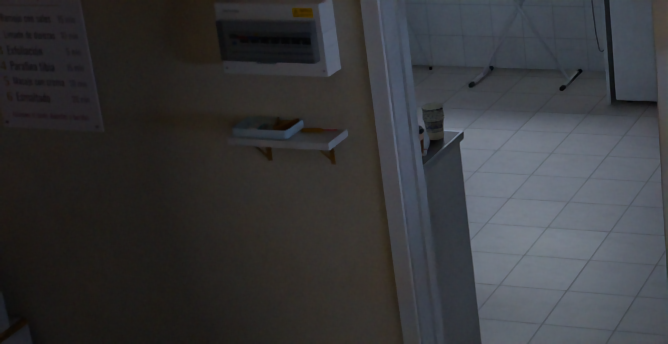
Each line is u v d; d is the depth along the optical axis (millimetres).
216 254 4966
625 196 7059
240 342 5068
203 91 4750
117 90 4856
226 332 5072
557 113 8242
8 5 4853
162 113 4831
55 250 5187
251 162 4789
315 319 4932
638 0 8012
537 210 6969
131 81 4825
